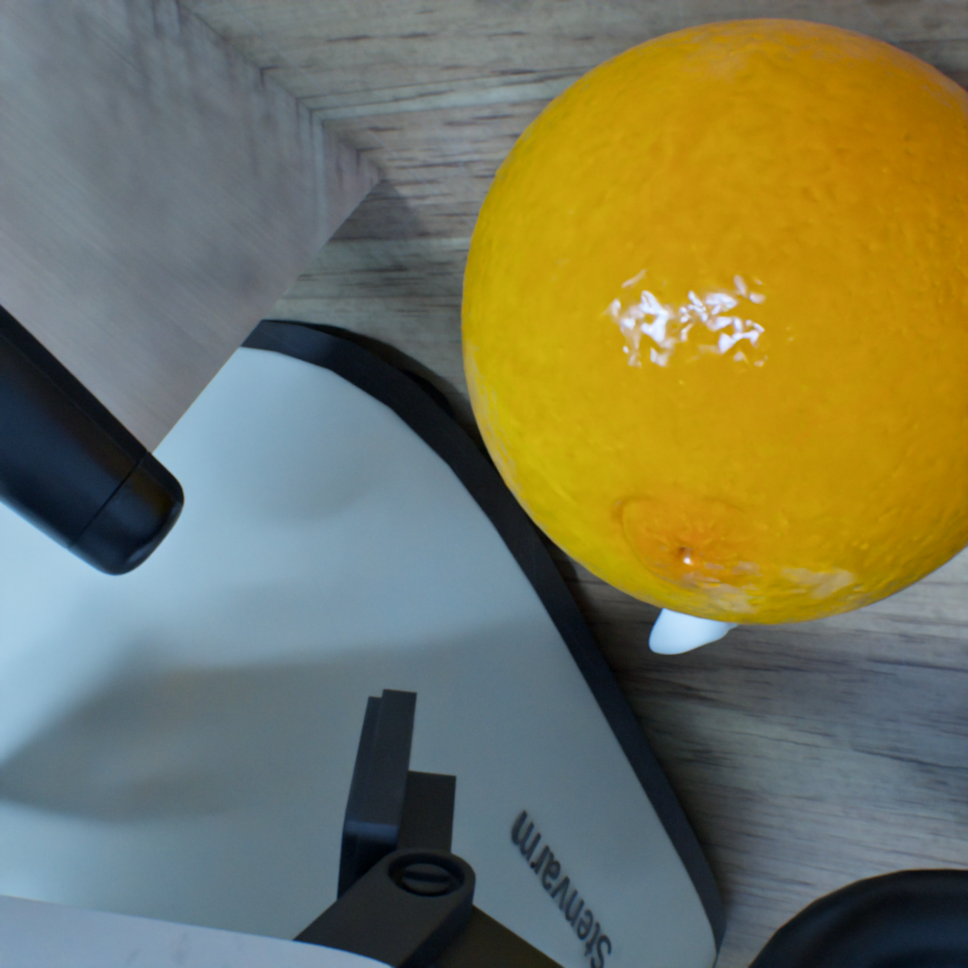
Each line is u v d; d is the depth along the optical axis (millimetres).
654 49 175
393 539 278
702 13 210
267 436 275
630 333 159
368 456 280
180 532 260
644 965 358
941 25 193
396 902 163
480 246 183
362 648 269
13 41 232
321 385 284
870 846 359
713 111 160
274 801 250
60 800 228
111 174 233
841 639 303
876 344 153
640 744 351
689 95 163
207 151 245
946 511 166
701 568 168
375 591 273
